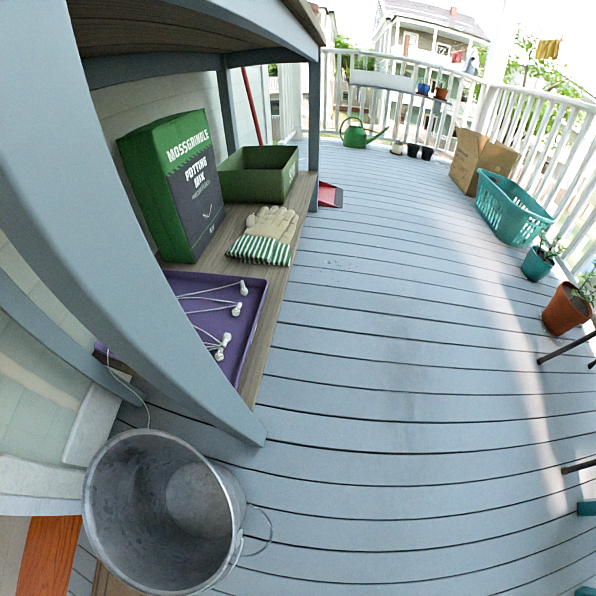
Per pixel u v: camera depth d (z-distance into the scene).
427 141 1.786
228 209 0.764
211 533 0.378
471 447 0.472
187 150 0.443
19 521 0.262
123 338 0.104
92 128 0.056
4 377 0.235
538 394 0.527
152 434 0.320
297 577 0.316
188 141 0.437
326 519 0.408
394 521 0.388
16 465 0.212
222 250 0.627
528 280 0.850
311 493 0.451
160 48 0.317
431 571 0.286
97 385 0.481
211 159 0.559
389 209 1.164
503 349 0.650
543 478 0.356
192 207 0.525
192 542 0.339
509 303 0.766
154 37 0.234
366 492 0.443
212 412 0.220
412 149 1.759
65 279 0.070
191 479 0.461
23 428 0.259
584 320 0.501
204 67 0.533
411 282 0.840
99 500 0.249
